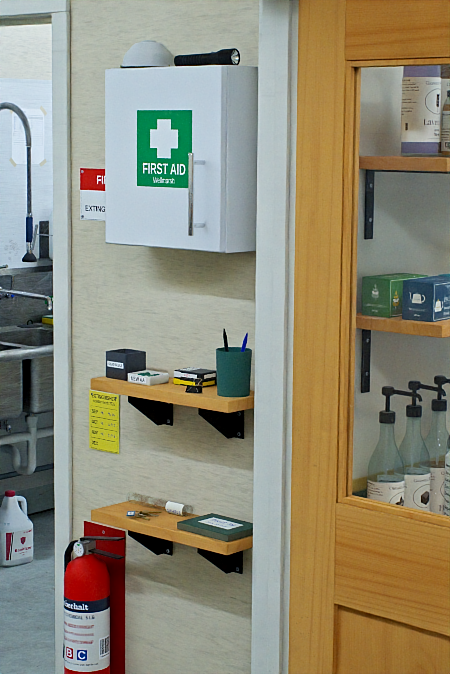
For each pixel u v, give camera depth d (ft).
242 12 10.263
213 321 10.708
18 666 16.383
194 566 11.062
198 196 10.132
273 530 10.041
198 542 10.386
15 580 19.509
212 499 10.878
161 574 11.300
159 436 11.177
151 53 10.429
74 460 11.829
